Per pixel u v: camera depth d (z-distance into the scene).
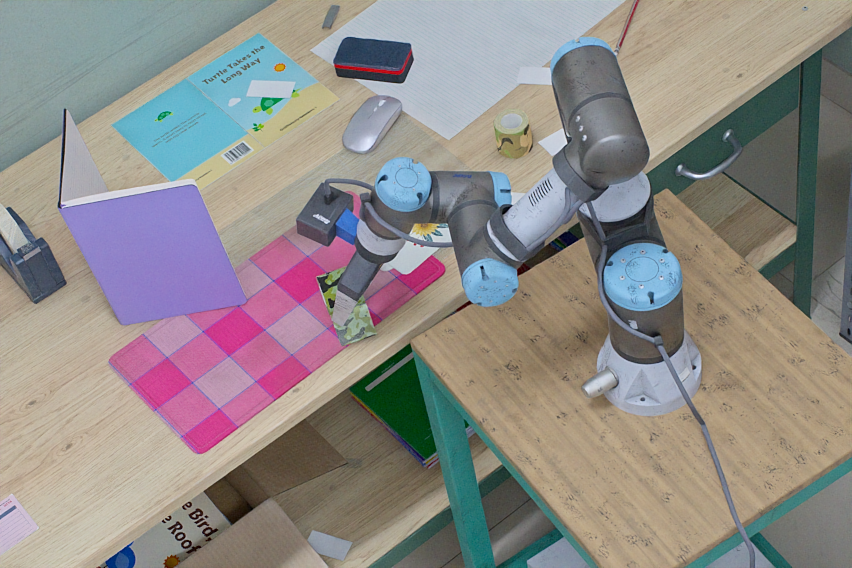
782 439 2.072
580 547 2.048
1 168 2.619
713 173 2.520
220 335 2.325
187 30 2.698
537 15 2.641
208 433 2.224
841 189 3.318
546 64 2.571
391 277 2.346
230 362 2.293
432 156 2.484
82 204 2.177
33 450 2.251
